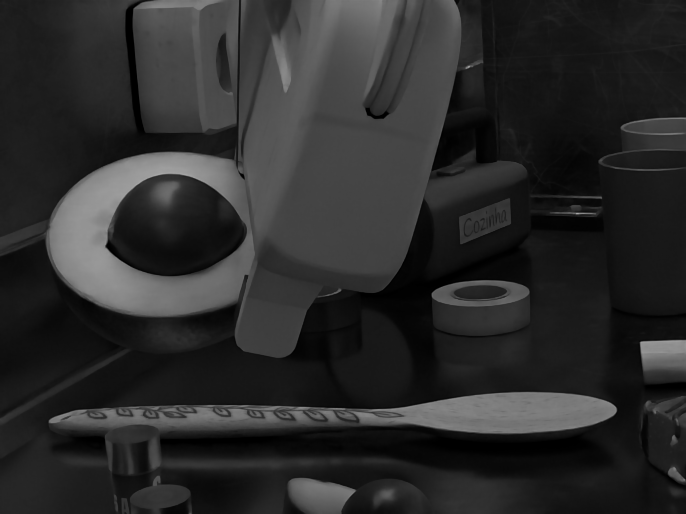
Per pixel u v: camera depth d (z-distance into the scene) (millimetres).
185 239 438
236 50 488
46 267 811
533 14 1219
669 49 1182
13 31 813
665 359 792
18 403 791
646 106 1200
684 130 1085
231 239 450
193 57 908
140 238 439
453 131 1072
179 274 442
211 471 722
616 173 914
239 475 714
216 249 445
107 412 772
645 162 968
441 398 805
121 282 438
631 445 721
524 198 1114
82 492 706
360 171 350
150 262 440
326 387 835
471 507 660
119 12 910
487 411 757
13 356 786
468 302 917
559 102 1228
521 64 1233
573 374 830
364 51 344
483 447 730
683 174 901
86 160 883
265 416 754
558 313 950
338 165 349
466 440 727
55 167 854
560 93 1225
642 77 1196
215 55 926
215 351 915
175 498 542
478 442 737
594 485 676
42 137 841
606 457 708
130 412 769
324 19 344
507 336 909
